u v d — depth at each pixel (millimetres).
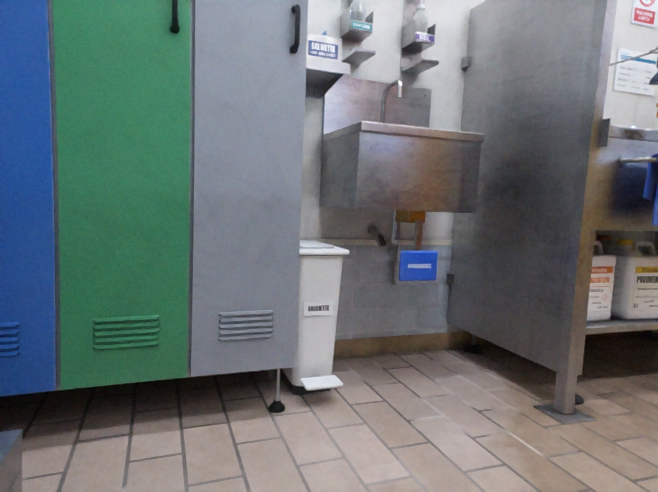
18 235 1058
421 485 1043
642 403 1560
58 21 1042
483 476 1090
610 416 1447
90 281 1118
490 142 1759
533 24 1571
